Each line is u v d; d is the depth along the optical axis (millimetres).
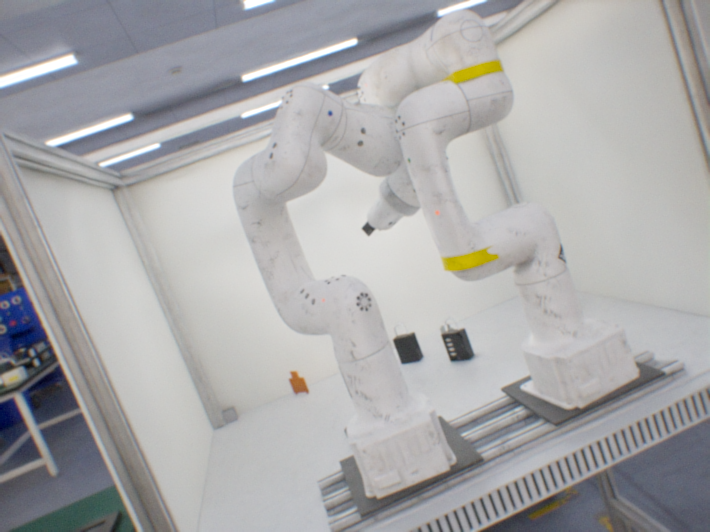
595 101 1081
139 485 715
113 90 4985
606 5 960
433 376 1218
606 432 791
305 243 1446
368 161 869
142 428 869
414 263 1500
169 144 8411
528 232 830
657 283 1111
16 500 4219
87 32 3642
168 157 1346
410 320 1507
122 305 1031
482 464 805
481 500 764
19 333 8553
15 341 8549
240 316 1428
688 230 978
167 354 1230
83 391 690
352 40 6278
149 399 965
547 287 845
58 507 3764
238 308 1426
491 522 764
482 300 1540
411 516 768
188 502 952
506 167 1500
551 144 1279
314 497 906
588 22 1017
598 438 785
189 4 3806
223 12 4167
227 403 1435
